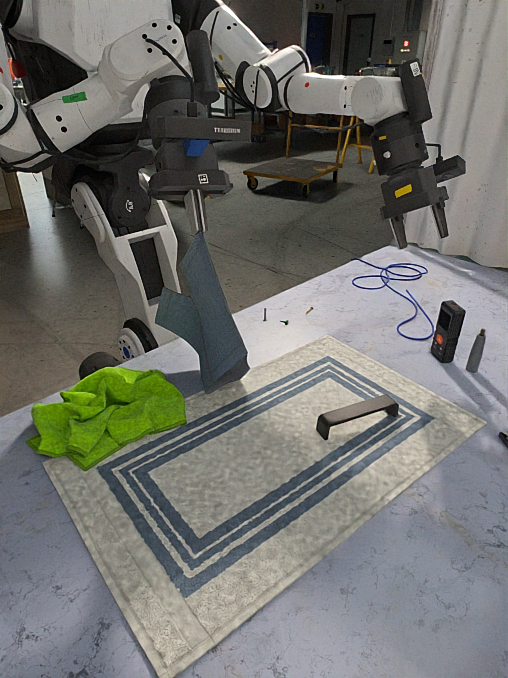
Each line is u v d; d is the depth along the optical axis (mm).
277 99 945
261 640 473
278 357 906
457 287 1192
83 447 669
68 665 452
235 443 706
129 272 1041
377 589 518
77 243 3505
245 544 561
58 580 525
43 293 2776
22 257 3260
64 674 446
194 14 971
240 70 952
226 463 671
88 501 613
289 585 521
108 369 814
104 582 523
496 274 1264
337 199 4605
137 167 1026
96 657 459
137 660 457
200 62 696
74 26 792
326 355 913
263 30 12169
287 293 1157
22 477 652
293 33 12818
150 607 496
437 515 602
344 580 527
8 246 3443
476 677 446
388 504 616
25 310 2593
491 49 1125
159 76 681
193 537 568
